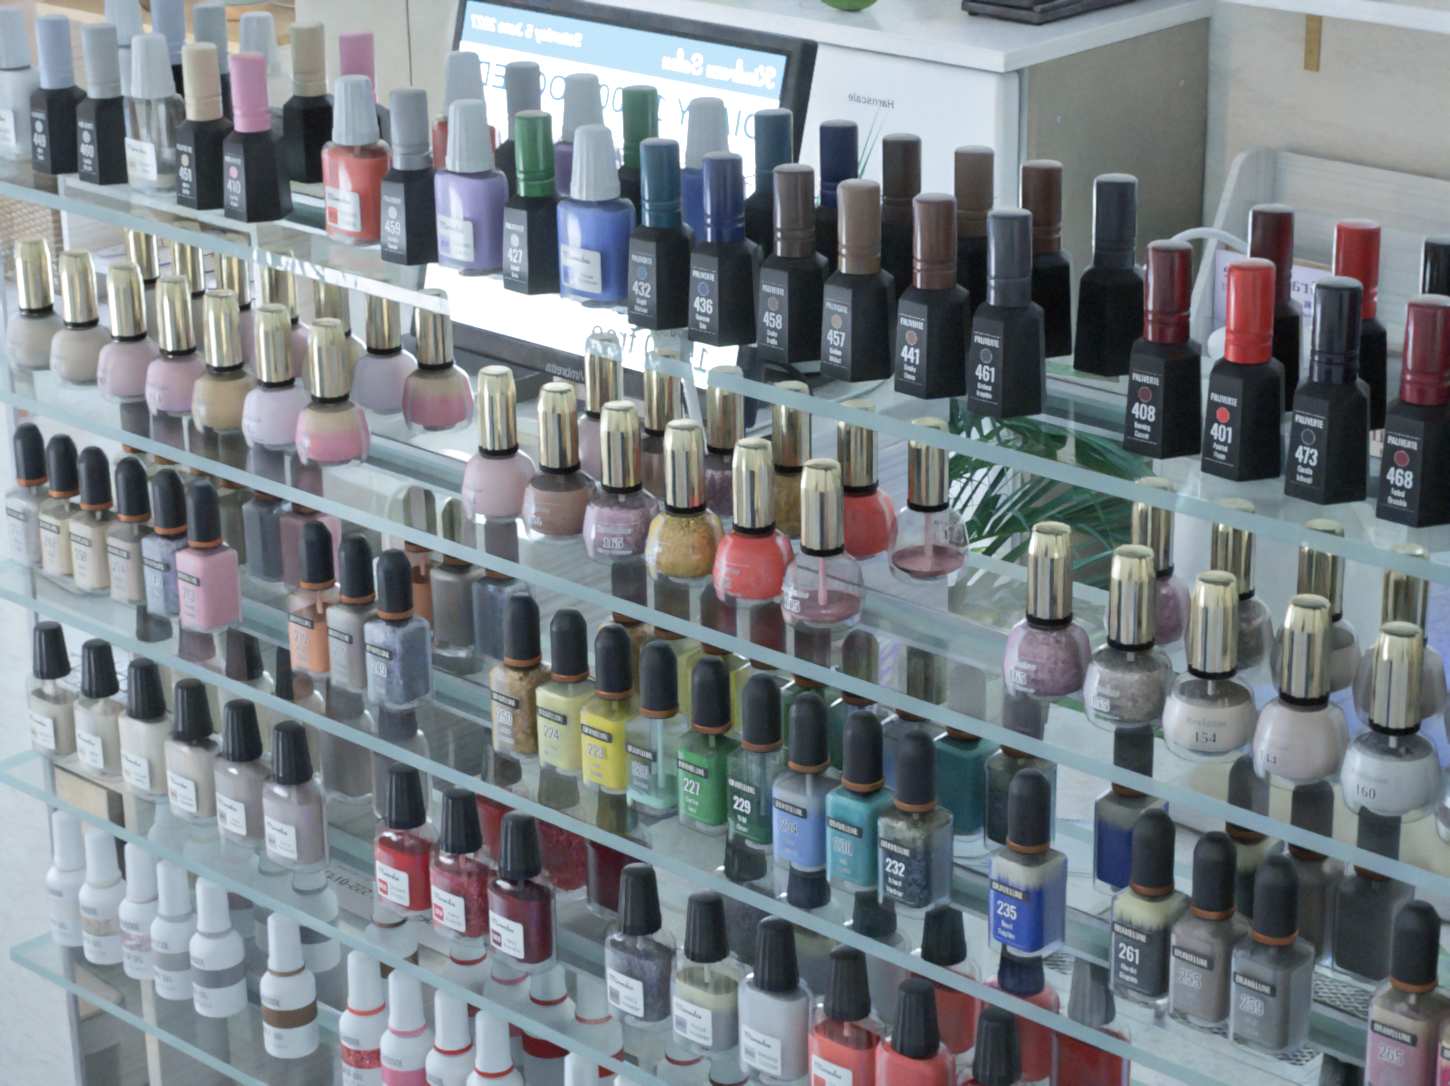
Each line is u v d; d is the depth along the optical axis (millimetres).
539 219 1408
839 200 1278
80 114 1615
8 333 1710
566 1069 1563
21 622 1895
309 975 1724
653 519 1407
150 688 1739
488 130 1433
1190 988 1263
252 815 1694
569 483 1476
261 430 1578
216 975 1760
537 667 1524
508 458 1499
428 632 1571
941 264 1258
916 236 1258
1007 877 1314
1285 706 1216
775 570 1372
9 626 1905
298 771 1658
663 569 1402
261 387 1596
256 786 1688
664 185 1350
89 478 1709
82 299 1675
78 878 1839
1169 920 1273
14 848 1974
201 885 1749
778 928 1436
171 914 1776
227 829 1705
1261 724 1199
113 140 1614
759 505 1367
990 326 1238
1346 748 1195
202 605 1665
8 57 1653
